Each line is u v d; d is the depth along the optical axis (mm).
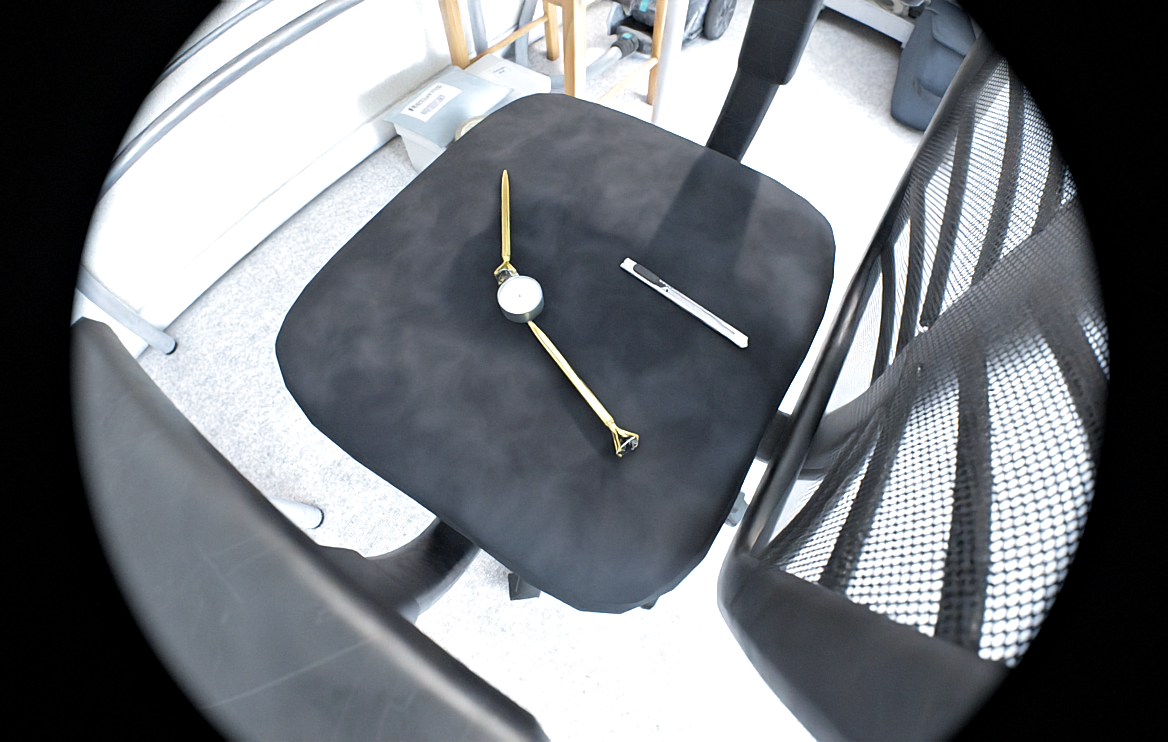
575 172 468
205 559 110
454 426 358
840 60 1361
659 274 415
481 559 740
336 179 1091
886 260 380
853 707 89
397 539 749
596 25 1397
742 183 468
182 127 728
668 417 358
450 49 1012
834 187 1105
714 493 342
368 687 99
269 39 301
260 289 954
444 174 466
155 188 748
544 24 1204
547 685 663
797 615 132
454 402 365
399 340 385
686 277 414
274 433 820
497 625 698
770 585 168
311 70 883
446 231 434
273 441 813
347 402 367
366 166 1111
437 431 358
